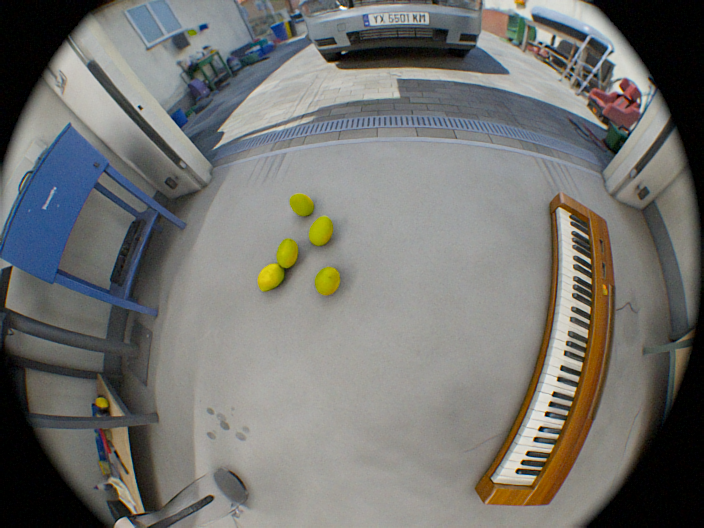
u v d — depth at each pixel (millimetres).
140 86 431
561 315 367
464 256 574
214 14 1902
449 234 612
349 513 319
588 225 411
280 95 1417
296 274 670
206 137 1457
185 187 1021
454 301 533
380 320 560
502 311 484
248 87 1937
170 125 709
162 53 1480
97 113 337
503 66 1177
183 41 1625
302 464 421
